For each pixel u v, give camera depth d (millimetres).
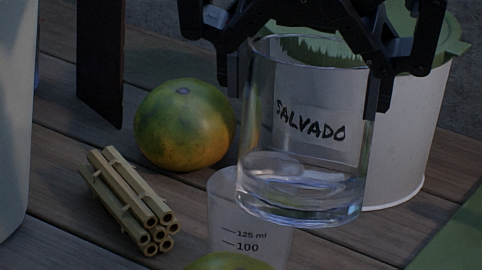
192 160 891
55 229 836
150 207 811
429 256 823
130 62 1086
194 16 613
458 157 969
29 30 756
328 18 581
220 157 907
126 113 997
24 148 798
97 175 858
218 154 901
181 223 854
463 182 934
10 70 746
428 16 576
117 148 944
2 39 727
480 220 870
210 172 921
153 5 1183
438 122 1052
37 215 853
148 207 815
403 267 826
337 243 850
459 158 968
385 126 847
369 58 608
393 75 613
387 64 608
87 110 997
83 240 826
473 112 1029
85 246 820
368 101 635
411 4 582
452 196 913
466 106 1030
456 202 910
